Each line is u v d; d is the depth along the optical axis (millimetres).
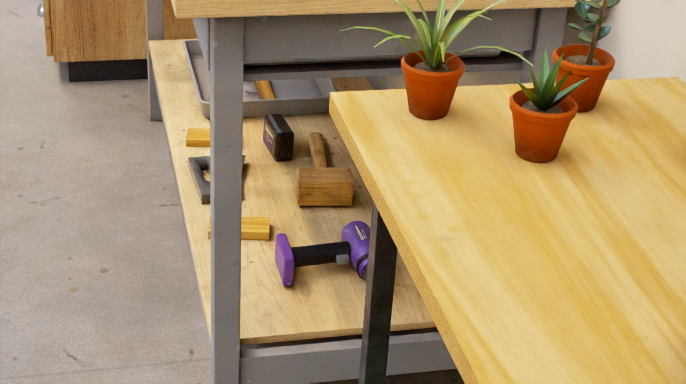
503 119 1348
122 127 3174
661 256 1095
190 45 2985
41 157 2994
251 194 2382
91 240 2650
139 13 3354
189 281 2524
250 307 2025
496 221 1136
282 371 1955
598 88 1359
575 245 1104
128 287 2491
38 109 3245
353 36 1678
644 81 1473
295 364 1954
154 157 3028
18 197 2805
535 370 928
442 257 1072
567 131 1328
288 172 2476
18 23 3813
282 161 2519
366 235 2143
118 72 3439
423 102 1319
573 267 1069
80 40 3353
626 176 1237
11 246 2609
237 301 1850
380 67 1756
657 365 943
